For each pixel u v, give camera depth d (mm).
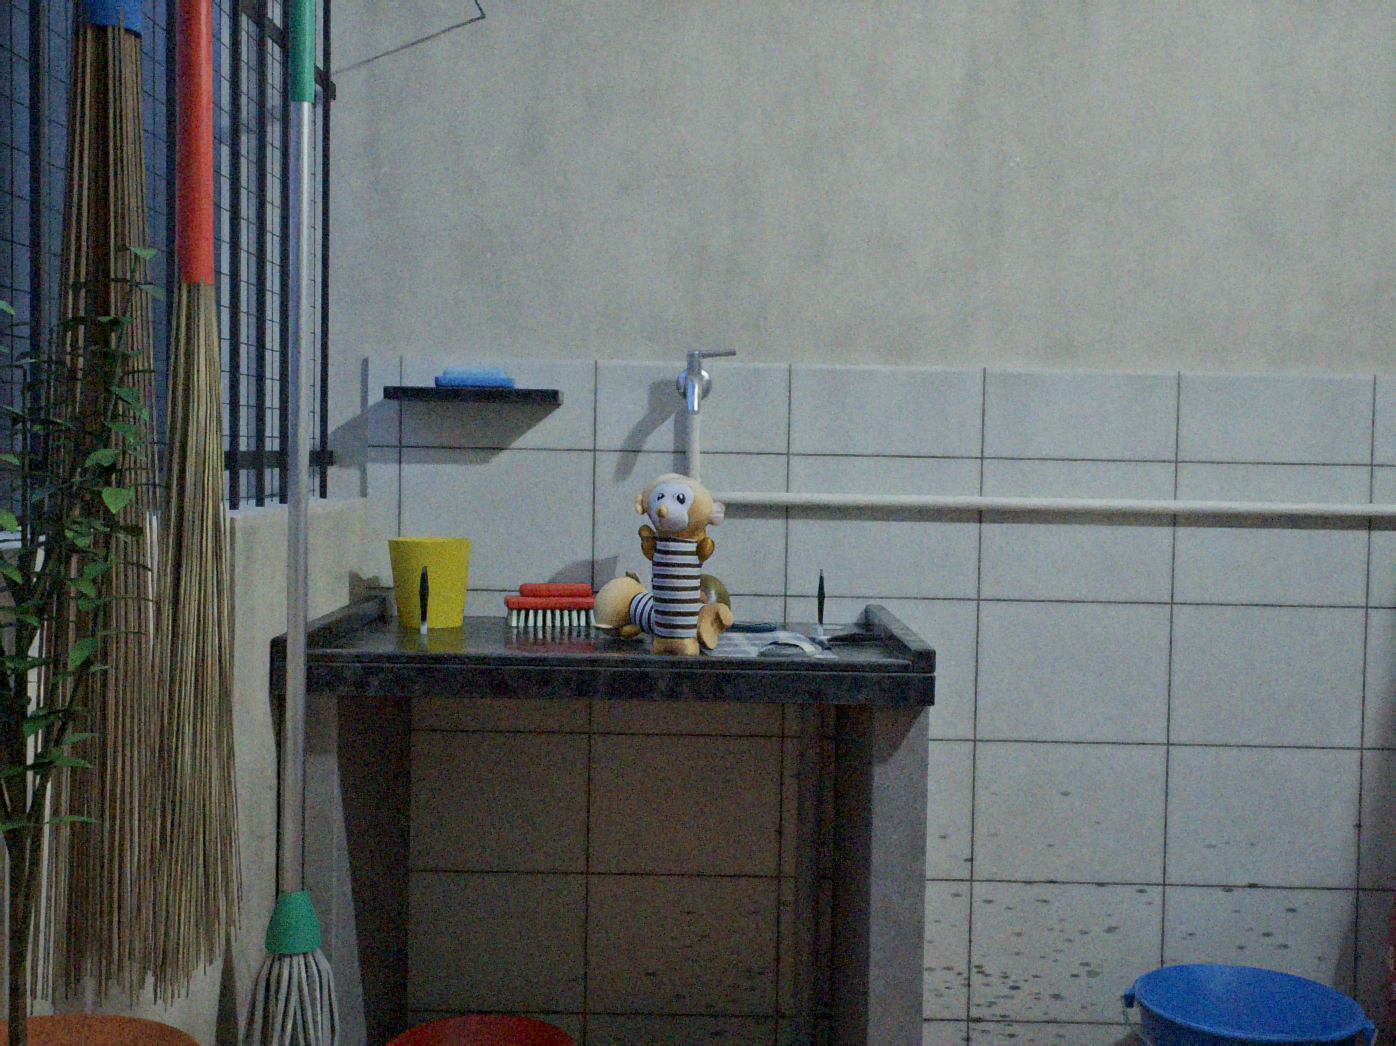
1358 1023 2202
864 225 2475
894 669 1929
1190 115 2471
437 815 2497
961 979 2512
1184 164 2474
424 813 2497
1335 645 2494
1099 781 2501
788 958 2509
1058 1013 2515
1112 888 2508
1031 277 2479
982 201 2474
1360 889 2510
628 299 2477
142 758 1170
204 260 1359
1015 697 2495
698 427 2453
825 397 2475
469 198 2470
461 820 2498
